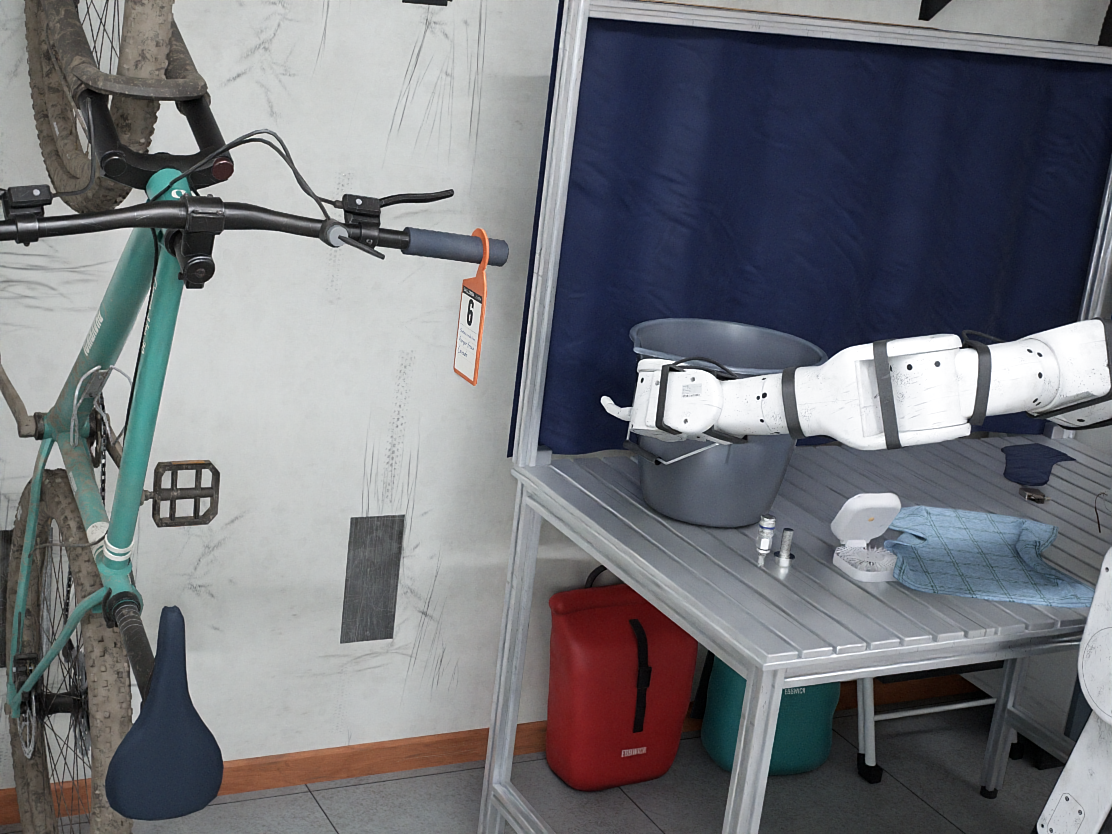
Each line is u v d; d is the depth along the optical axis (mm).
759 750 2263
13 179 2727
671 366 2159
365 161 2991
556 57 2665
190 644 3125
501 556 3376
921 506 2799
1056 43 3055
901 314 3137
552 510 2748
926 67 3004
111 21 2721
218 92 2835
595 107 2727
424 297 3124
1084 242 3291
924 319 3167
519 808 2896
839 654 2253
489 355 3224
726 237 2921
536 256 2731
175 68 2140
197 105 2086
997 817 3511
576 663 3299
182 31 2777
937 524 2770
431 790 3352
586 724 3328
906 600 2436
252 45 2836
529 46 3065
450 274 3134
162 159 1987
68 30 2132
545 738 3552
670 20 2682
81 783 3101
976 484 3014
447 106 3029
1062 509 2932
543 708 3540
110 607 2238
